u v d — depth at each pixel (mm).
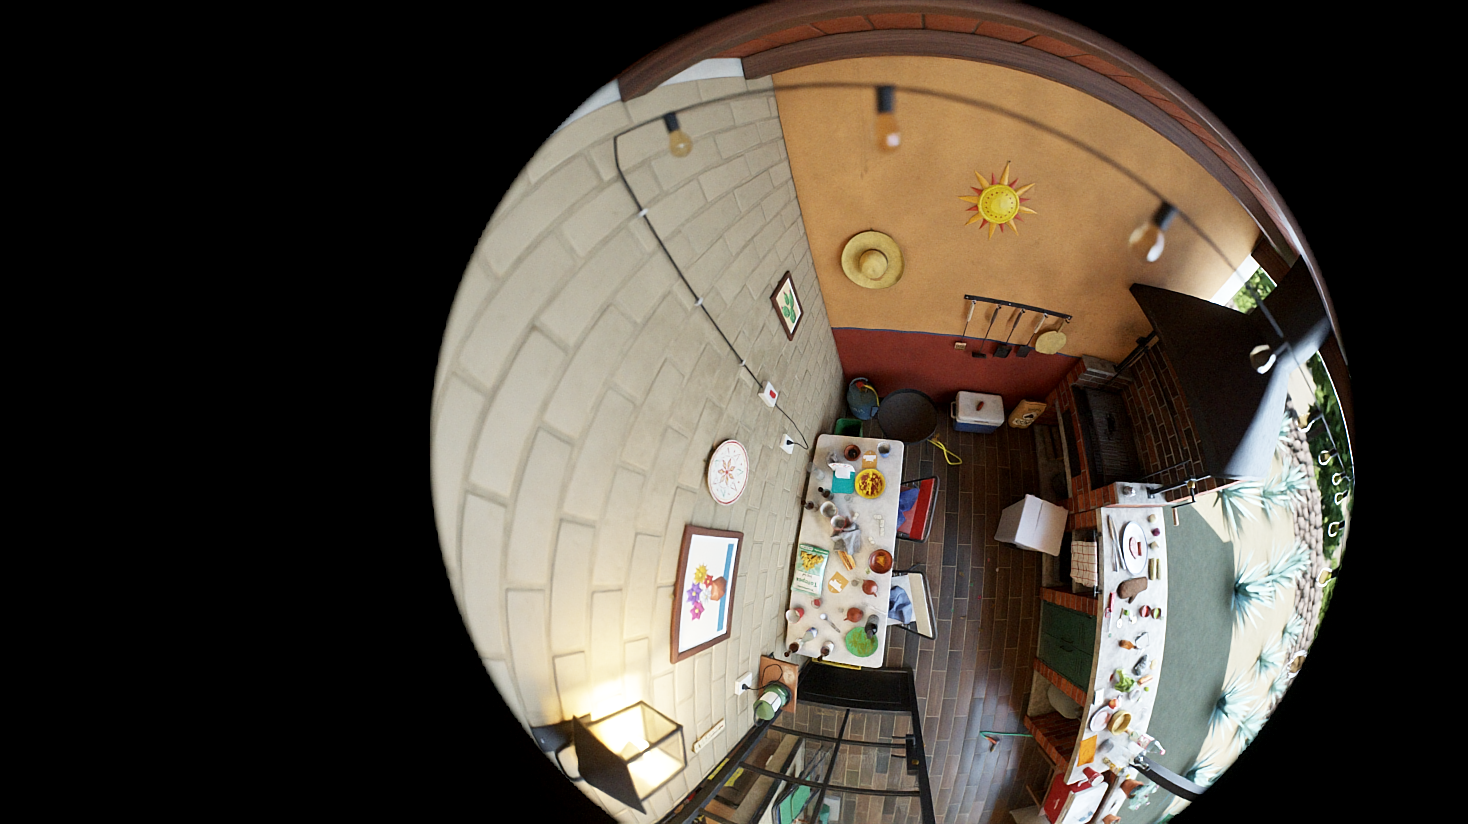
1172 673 1385
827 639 1288
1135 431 1610
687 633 556
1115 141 405
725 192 508
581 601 257
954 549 2170
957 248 1160
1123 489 1280
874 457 1719
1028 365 1973
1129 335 1395
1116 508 1390
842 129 616
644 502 476
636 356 416
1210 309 663
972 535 2212
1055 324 1516
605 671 251
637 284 363
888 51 236
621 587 374
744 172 537
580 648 215
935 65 331
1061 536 1664
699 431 679
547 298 170
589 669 213
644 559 459
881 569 1437
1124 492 1258
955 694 1660
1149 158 386
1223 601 1580
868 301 1587
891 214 1017
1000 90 386
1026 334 1664
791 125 572
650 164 236
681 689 466
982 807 1042
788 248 995
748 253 733
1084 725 852
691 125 254
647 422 478
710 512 747
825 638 1290
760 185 642
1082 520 1610
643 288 383
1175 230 621
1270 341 385
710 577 712
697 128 276
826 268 1351
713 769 422
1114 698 888
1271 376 404
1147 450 1470
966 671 1744
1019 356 1838
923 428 2090
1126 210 677
